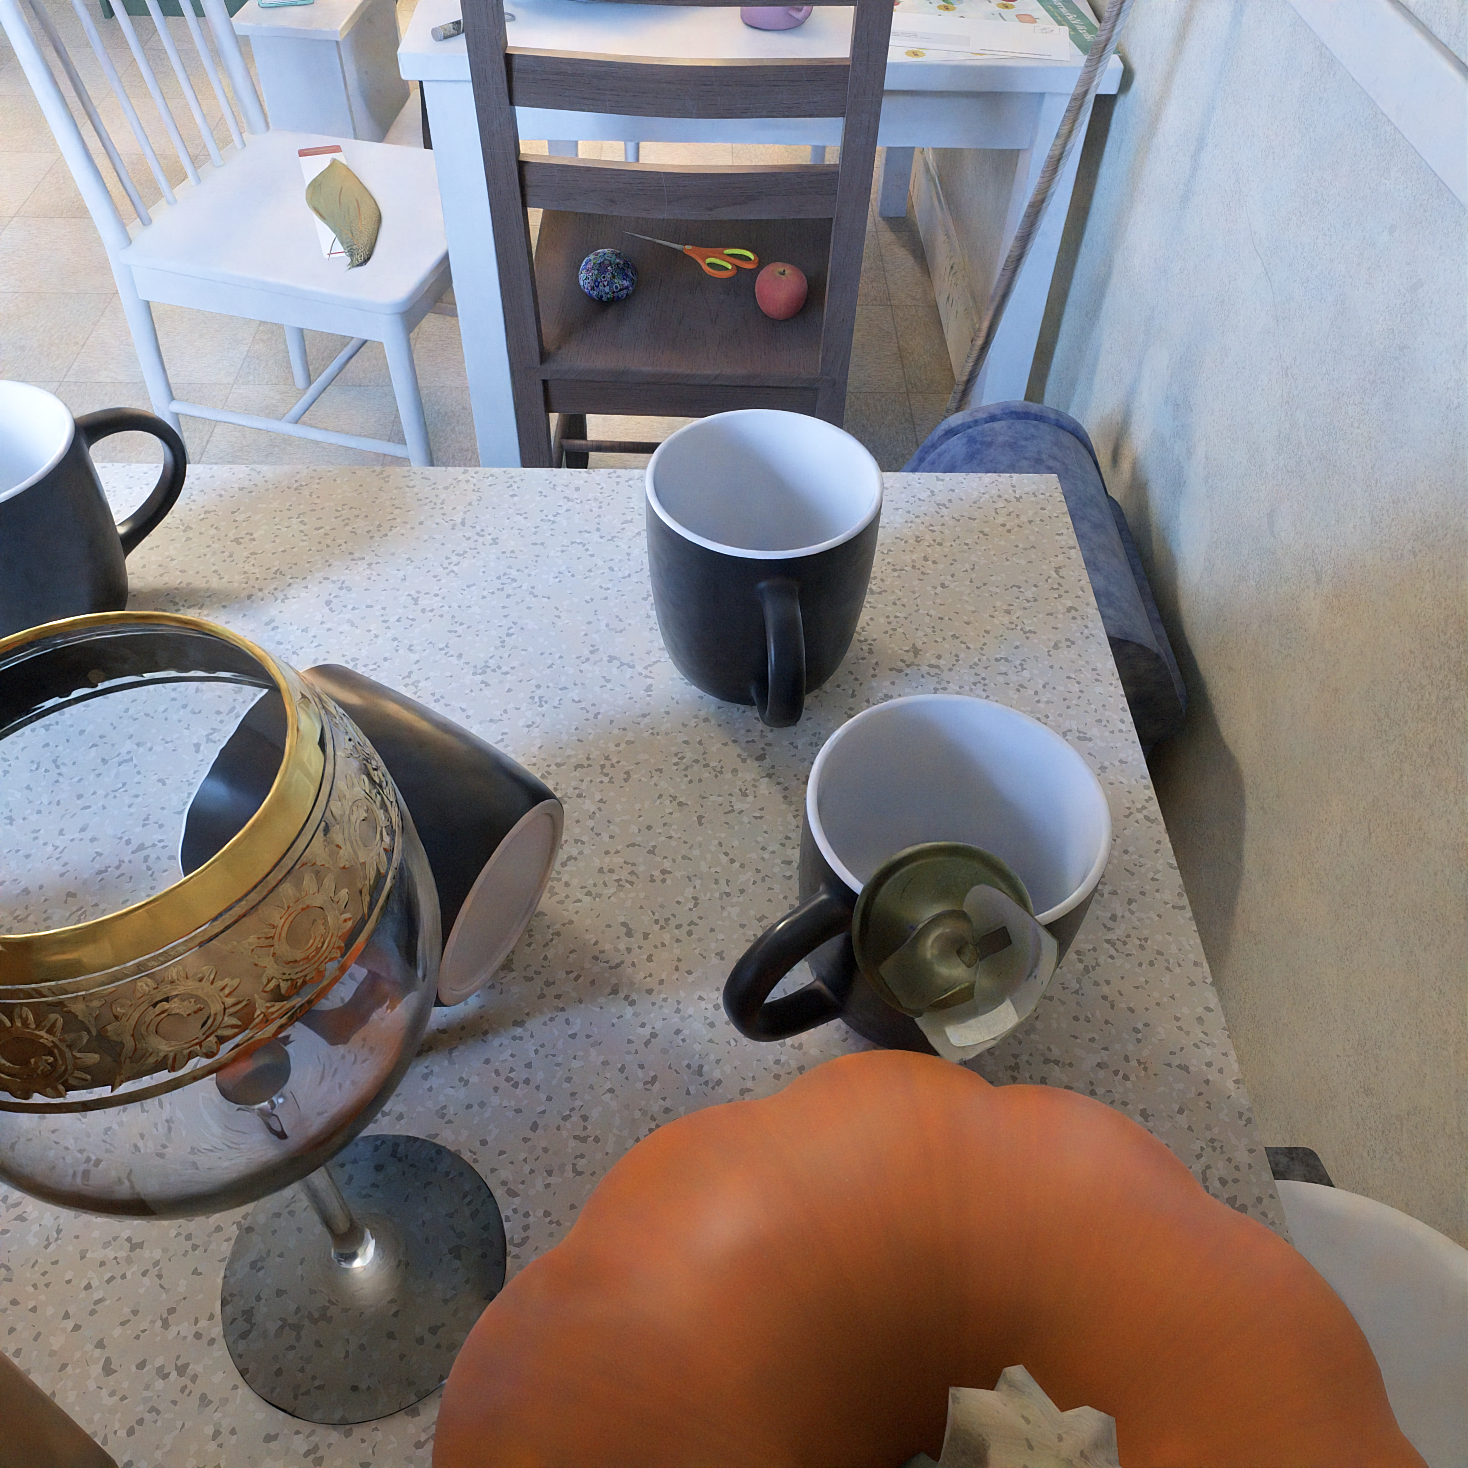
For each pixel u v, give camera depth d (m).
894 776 0.419
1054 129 1.462
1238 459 1.144
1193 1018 0.422
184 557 0.564
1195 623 1.240
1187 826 1.257
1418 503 0.859
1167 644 1.231
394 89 2.476
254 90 1.859
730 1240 0.236
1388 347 0.897
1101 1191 0.246
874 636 0.541
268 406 2.203
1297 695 1.030
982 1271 0.231
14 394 0.501
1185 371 1.269
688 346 1.532
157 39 3.285
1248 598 1.122
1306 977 1.012
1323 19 0.965
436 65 1.381
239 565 0.562
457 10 1.457
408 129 2.388
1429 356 0.847
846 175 1.293
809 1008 0.395
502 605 0.548
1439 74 0.814
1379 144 0.911
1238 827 1.139
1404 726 0.874
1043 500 0.607
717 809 0.476
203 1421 0.334
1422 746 0.853
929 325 2.435
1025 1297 0.229
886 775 0.418
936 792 0.427
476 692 0.513
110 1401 0.337
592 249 1.686
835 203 1.330
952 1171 0.244
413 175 1.817
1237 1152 0.391
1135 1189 0.249
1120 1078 0.407
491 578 0.560
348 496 0.596
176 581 0.554
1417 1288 0.660
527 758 0.491
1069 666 0.532
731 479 0.518
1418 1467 0.231
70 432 0.478
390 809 0.213
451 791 0.373
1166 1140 0.393
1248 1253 0.246
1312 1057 1.001
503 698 0.512
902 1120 0.256
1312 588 1.006
